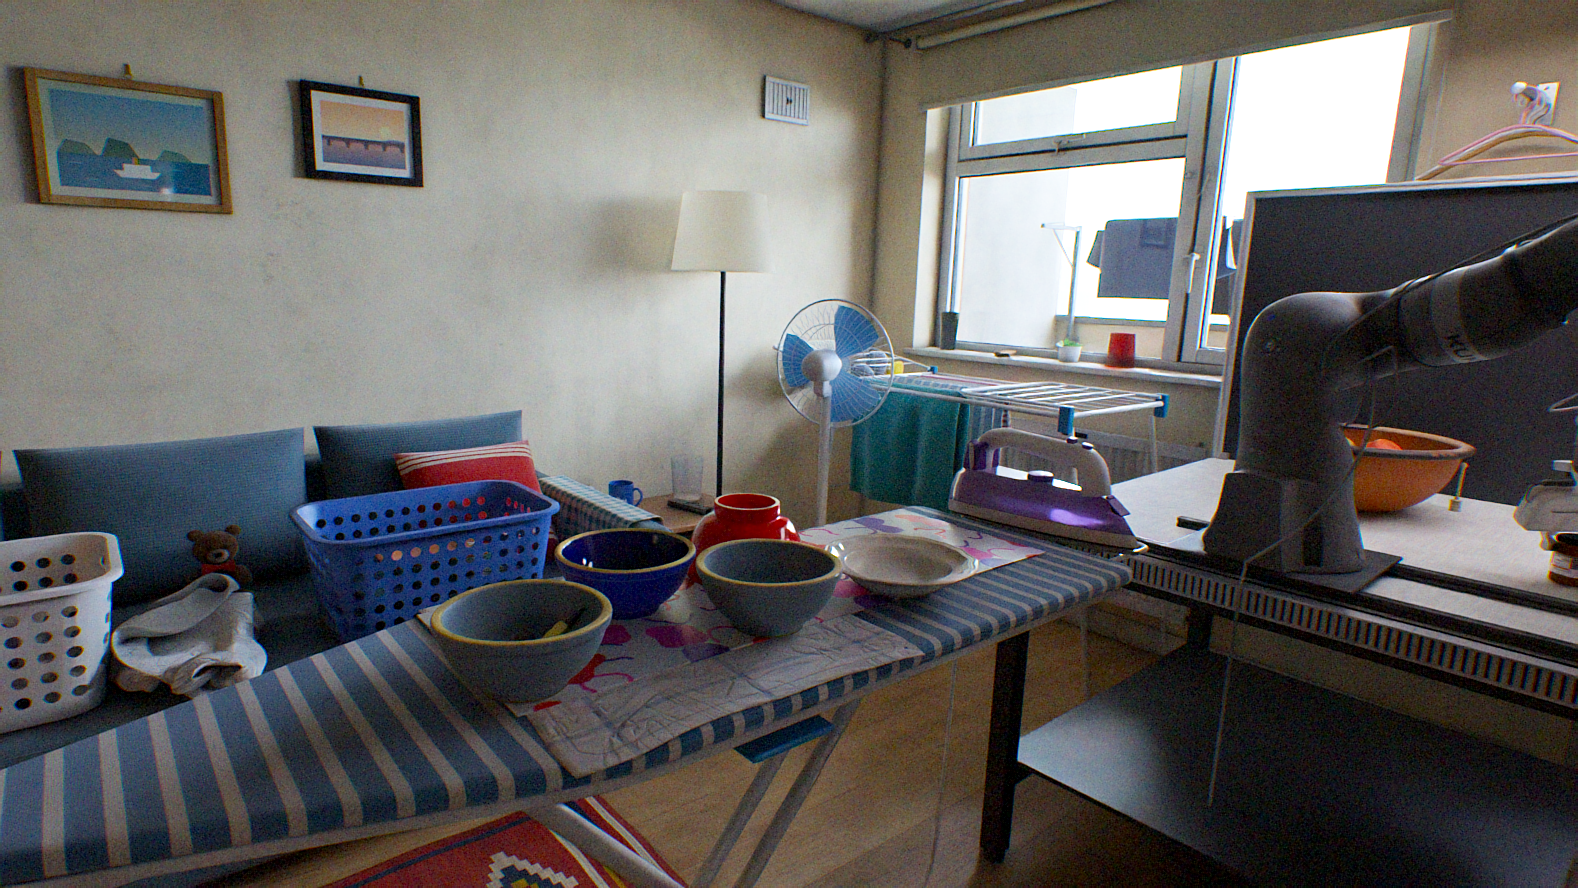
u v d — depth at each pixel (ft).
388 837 6.285
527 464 8.321
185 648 5.584
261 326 7.853
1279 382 4.469
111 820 1.830
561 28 9.128
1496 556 5.166
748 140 10.861
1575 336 6.070
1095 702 6.985
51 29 6.638
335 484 7.725
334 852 6.110
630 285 10.155
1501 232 6.313
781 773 7.224
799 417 12.193
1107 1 9.343
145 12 6.972
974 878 6.008
